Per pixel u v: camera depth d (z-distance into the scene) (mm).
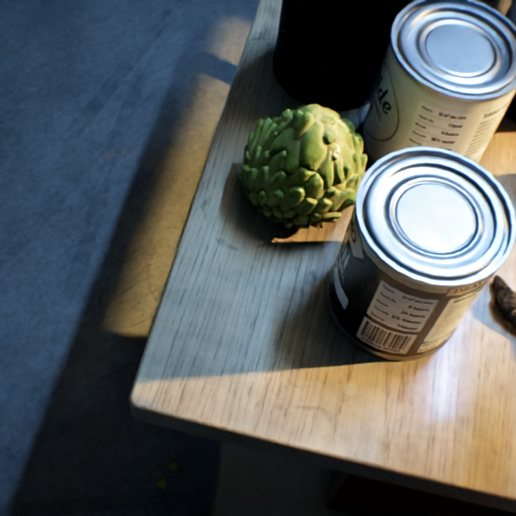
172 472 1400
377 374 573
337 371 572
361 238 499
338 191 581
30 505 1350
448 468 543
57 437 1413
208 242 615
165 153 1736
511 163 679
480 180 519
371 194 506
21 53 1844
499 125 698
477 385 575
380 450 546
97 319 1531
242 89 694
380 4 590
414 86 567
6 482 1366
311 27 619
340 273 556
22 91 1789
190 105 1808
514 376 581
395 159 527
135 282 1577
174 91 1824
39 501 1355
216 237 618
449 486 540
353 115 690
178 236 1637
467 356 586
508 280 621
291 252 617
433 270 482
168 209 1667
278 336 582
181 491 1385
